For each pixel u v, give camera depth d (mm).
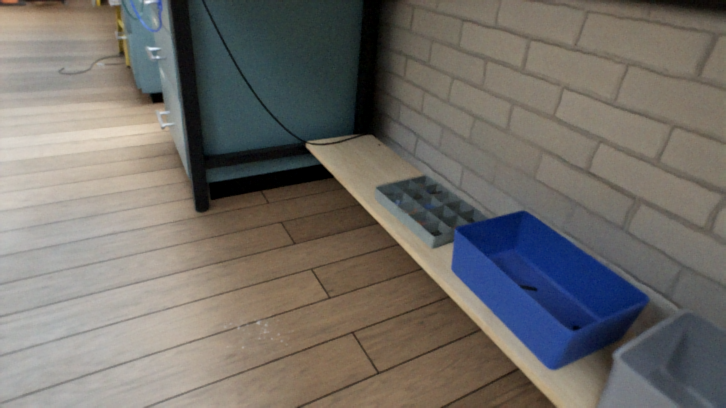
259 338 923
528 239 906
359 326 972
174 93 1248
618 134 814
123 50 2833
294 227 1285
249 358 878
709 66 672
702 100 688
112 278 1046
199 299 1008
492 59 1054
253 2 1154
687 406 639
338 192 1481
